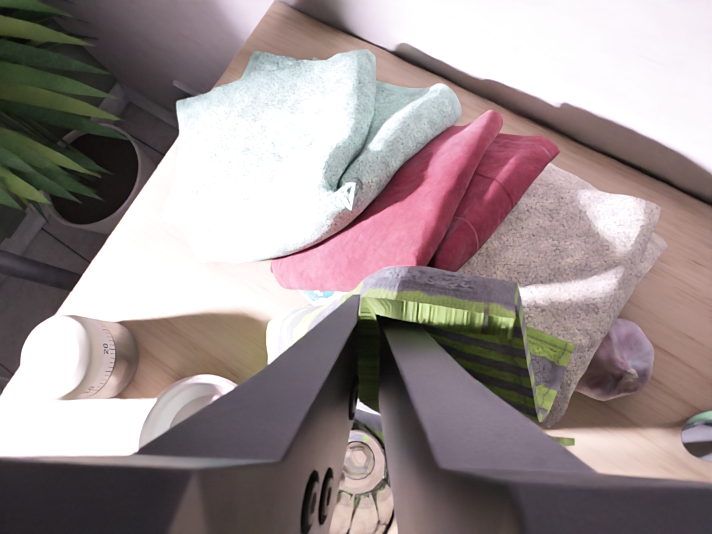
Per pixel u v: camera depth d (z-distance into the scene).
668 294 0.373
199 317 0.426
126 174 1.137
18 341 1.322
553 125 0.413
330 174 0.340
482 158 0.350
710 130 0.319
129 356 0.410
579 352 0.312
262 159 0.412
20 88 0.809
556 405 0.311
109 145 1.160
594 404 0.365
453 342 0.205
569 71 0.345
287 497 0.060
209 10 0.601
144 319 0.433
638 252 0.317
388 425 0.091
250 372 0.409
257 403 0.067
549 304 0.322
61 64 0.735
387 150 0.355
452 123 0.385
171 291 0.434
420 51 0.427
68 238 1.362
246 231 0.398
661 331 0.368
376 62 0.449
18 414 0.433
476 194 0.333
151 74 1.086
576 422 0.365
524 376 0.216
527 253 0.332
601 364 0.333
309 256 0.388
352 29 0.457
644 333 0.370
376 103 0.422
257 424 0.063
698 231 0.378
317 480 0.074
